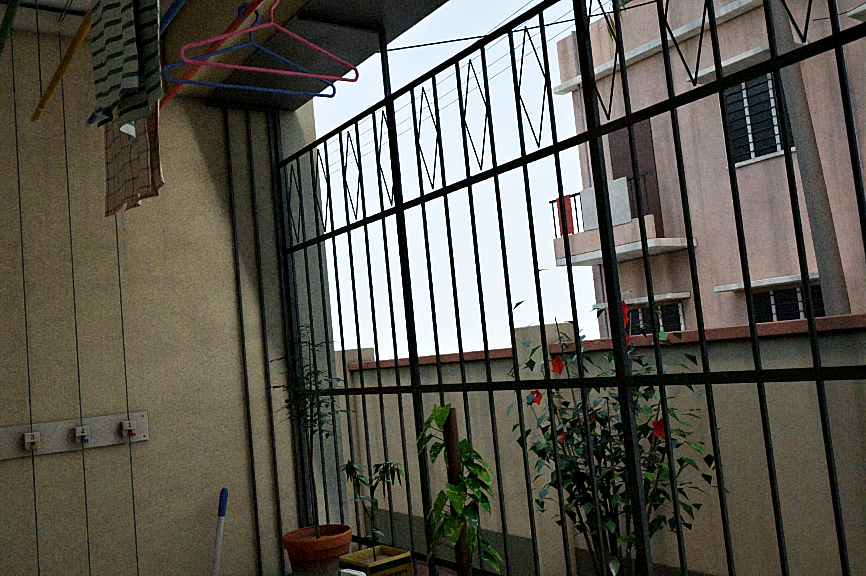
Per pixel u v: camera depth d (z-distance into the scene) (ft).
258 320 10.097
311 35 8.365
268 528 9.822
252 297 10.091
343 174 9.079
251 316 10.051
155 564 9.020
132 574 8.869
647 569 5.617
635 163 5.617
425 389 7.824
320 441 9.733
